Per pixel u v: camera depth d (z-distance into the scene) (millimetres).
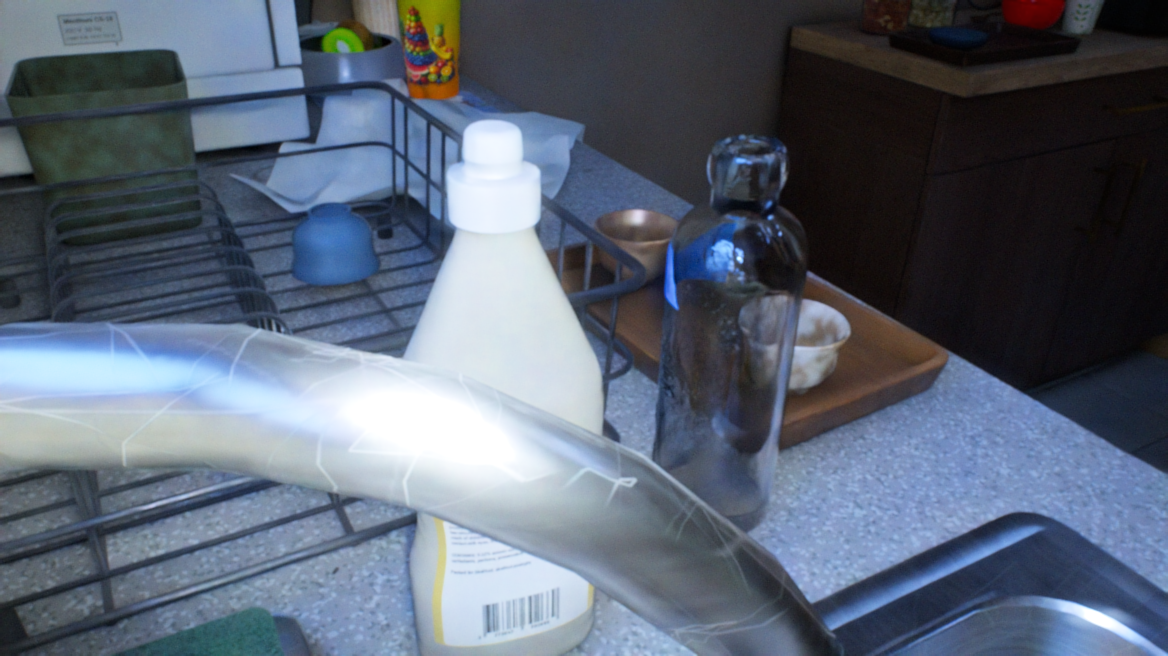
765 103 1861
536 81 1587
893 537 450
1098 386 2248
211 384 70
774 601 83
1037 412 550
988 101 1558
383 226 728
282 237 762
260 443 70
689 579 79
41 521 450
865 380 568
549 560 78
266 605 404
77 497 369
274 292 623
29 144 691
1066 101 1664
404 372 74
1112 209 1904
